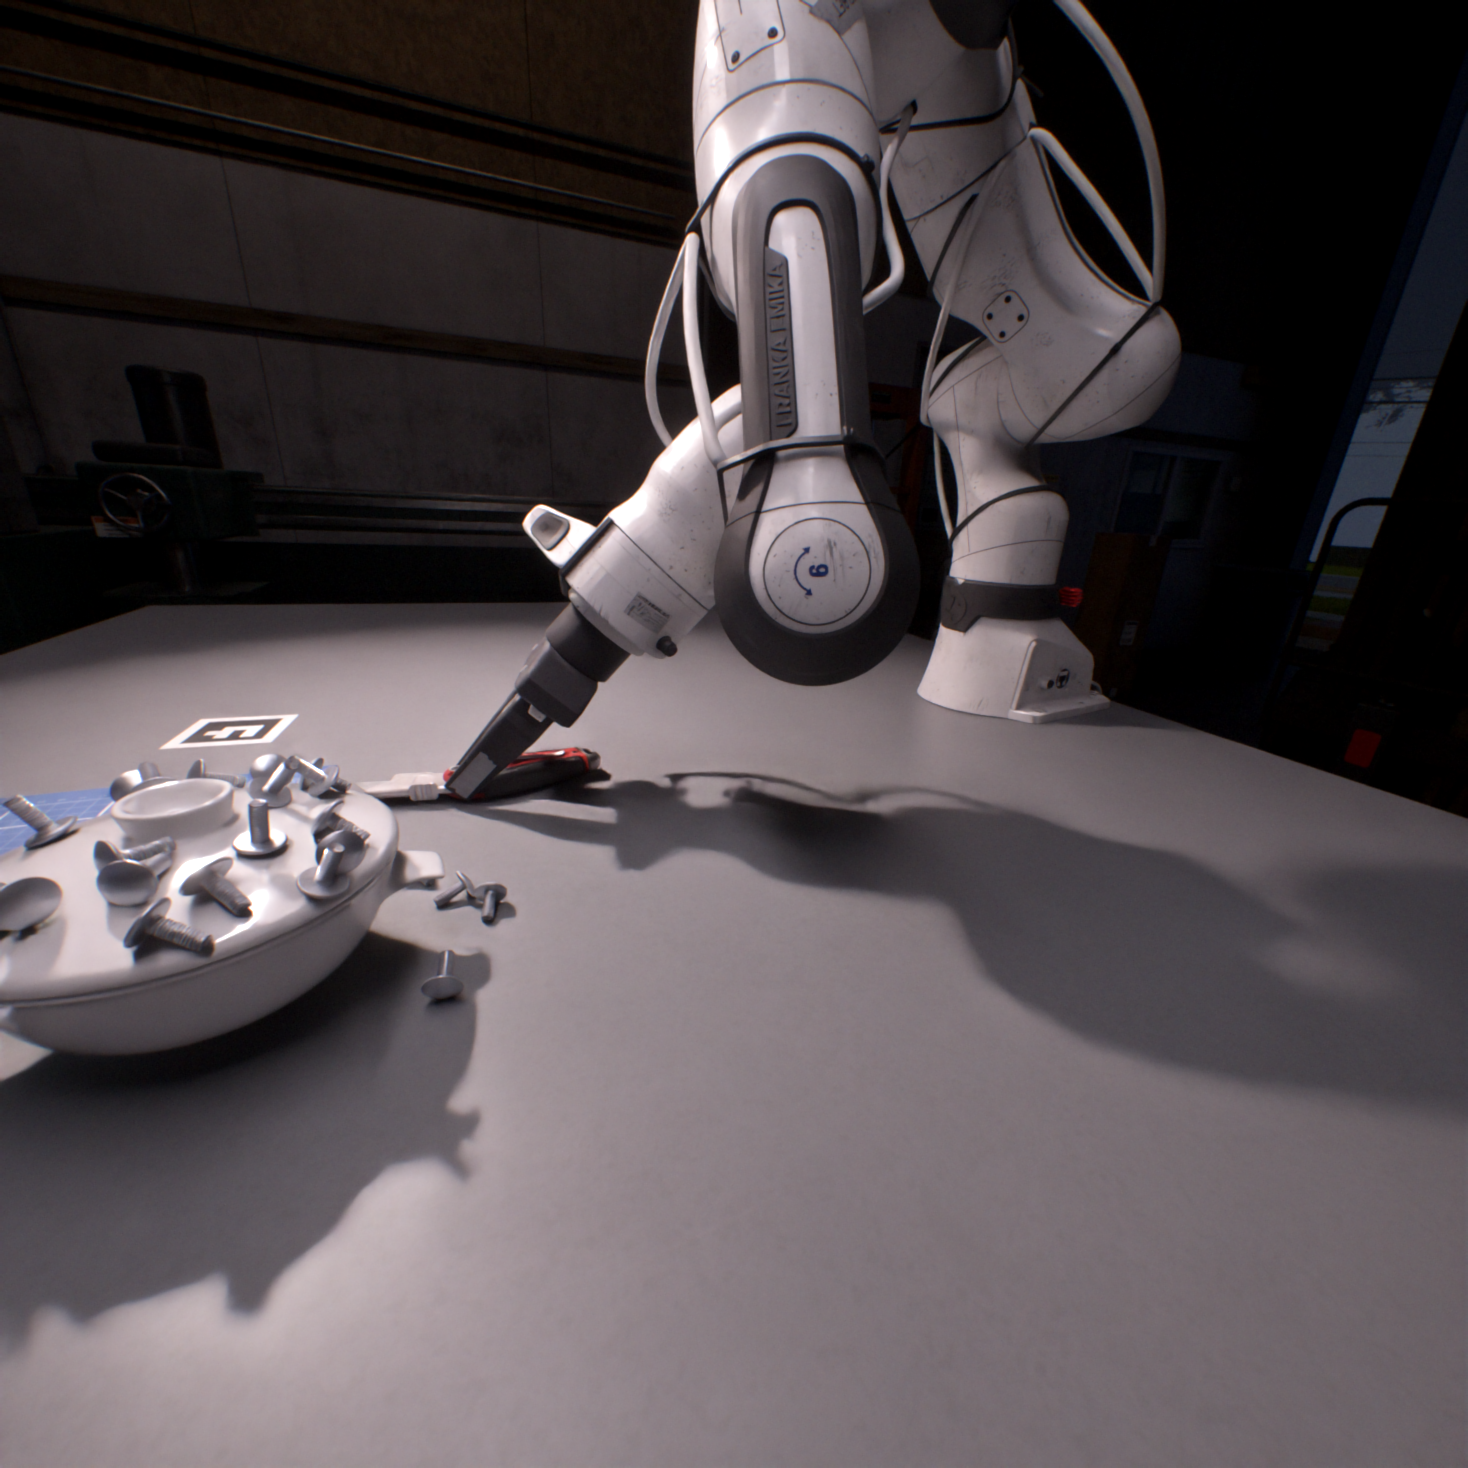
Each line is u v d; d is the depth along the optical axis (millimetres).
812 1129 217
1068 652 692
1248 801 499
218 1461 137
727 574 297
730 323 3416
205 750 496
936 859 392
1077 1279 178
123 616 952
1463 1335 170
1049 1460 143
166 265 2576
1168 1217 195
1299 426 5186
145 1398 146
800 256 294
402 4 2564
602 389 3322
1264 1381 159
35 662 702
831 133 324
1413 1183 209
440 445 3139
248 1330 159
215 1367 152
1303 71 4461
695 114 359
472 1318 163
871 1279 176
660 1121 217
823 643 288
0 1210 182
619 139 2978
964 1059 248
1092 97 3748
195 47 2400
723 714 644
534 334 3126
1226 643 4634
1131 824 451
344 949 244
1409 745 1832
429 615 1077
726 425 360
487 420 3177
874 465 290
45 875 209
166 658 743
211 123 2481
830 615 282
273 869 224
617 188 3039
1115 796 496
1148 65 4022
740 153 325
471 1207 188
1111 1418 151
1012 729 642
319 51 2523
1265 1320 171
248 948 202
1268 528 5452
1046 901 355
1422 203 4340
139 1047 205
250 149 2544
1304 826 461
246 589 2105
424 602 2650
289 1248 176
